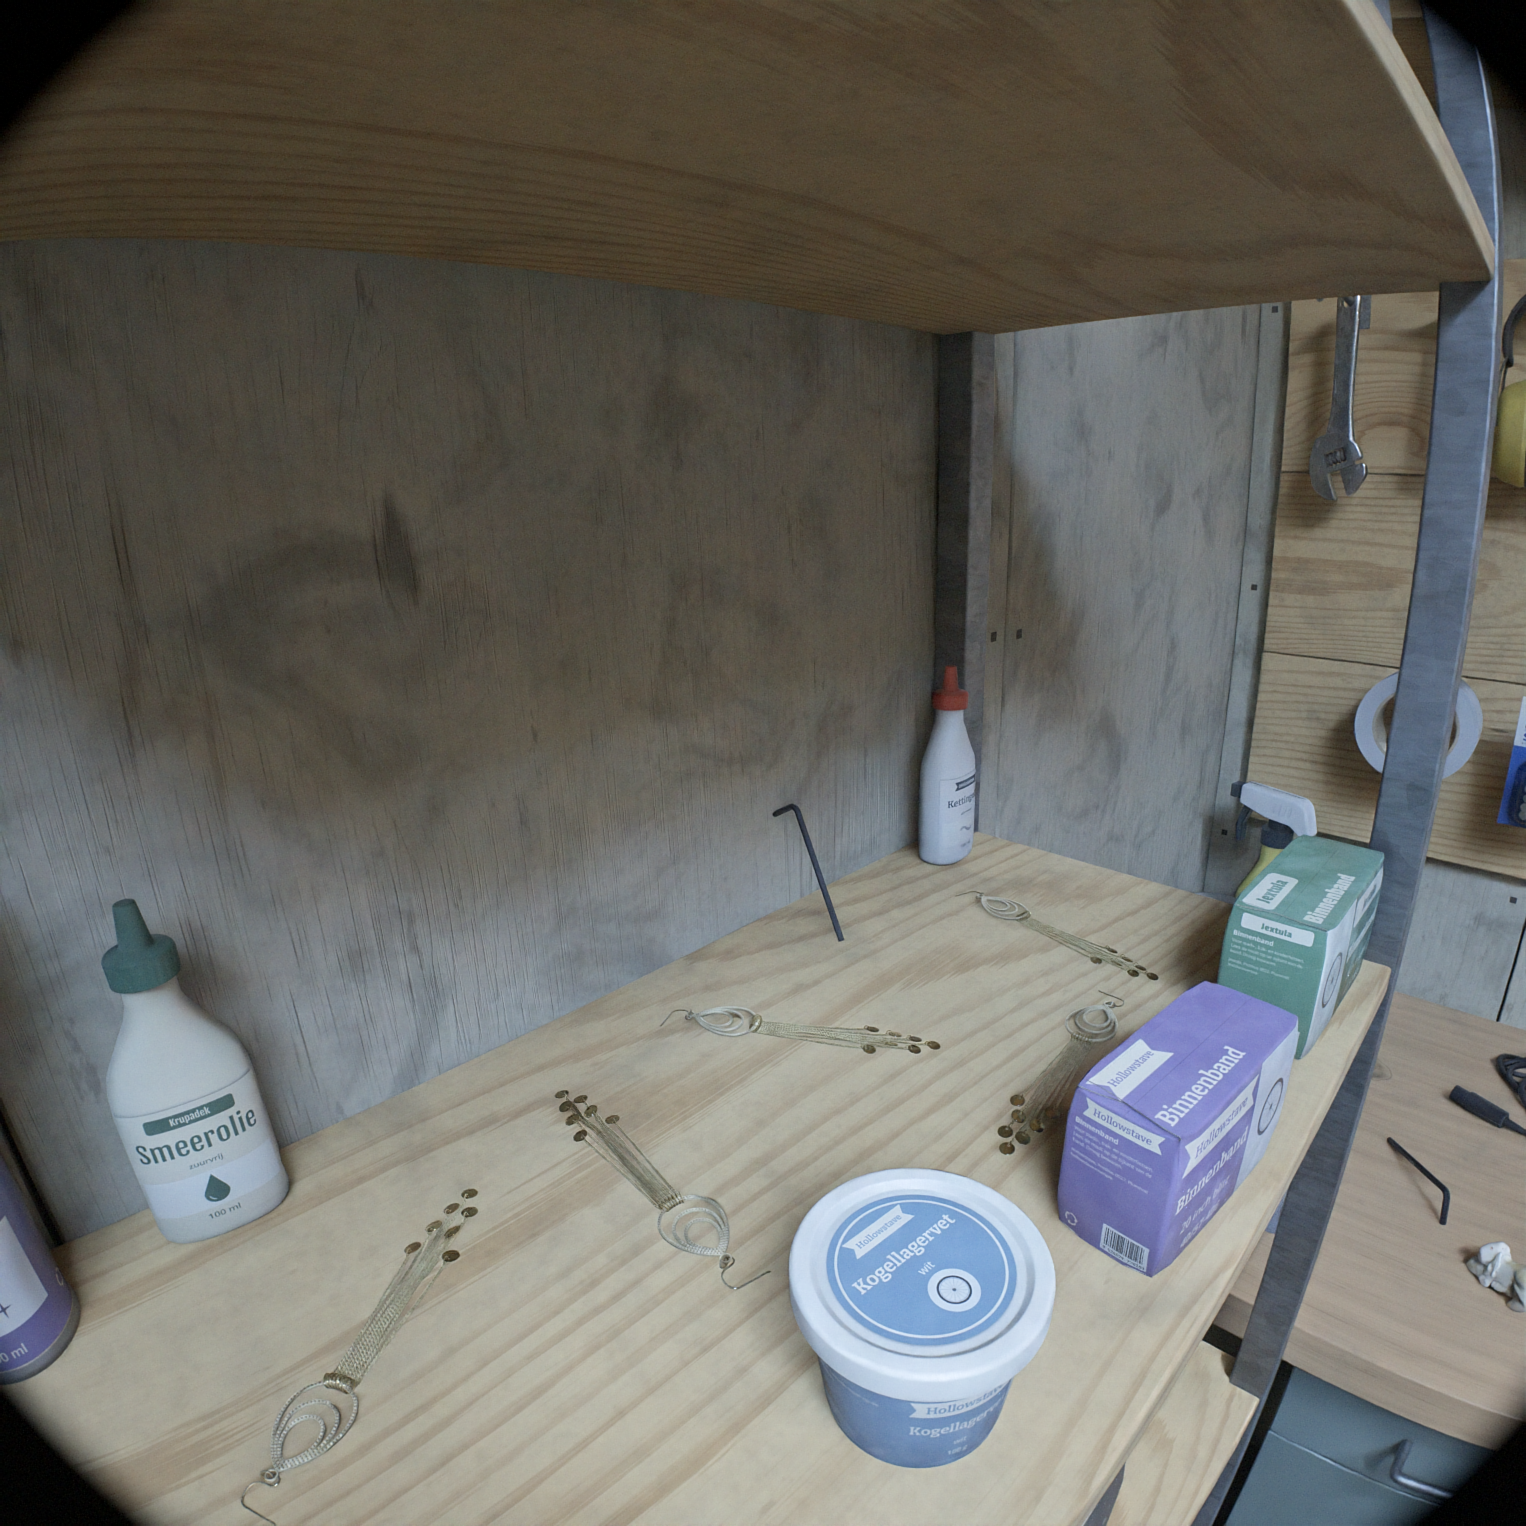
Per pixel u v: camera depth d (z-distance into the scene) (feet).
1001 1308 0.638
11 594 0.762
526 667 1.191
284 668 0.969
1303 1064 1.137
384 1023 1.140
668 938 1.482
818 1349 0.628
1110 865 2.834
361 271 0.934
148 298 0.791
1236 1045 0.899
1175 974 1.377
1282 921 1.118
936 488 1.772
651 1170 1.014
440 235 0.882
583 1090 1.159
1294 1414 2.001
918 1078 1.162
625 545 1.267
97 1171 0.902
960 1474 0.655
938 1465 0.658
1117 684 2.595
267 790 0.980
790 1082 1.164
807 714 1.624
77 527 0.793
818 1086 1.154
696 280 1.166
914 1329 0.625
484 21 0.460
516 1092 1.157
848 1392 0.646
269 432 0.905
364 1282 0.852
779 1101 1.127
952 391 1.682
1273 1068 0.900
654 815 1.406
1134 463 2.406
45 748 0.809
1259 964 1.151
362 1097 1.134
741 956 1.485
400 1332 0.795
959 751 1.752
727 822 1.529
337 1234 0.914
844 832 1.776
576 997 1.365
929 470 1.744
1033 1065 1.177
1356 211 0.814
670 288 1.207
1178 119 0.623
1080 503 2.219
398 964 1.139
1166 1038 0.920
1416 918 3.044
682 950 1.511
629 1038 1.270
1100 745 2.591
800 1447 0.686
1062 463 2.116
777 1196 0.970
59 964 0.849
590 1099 1.141
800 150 0.705
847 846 1.793
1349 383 2.612
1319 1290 1.936
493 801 1.195
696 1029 1.287
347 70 0.498
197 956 0.954
